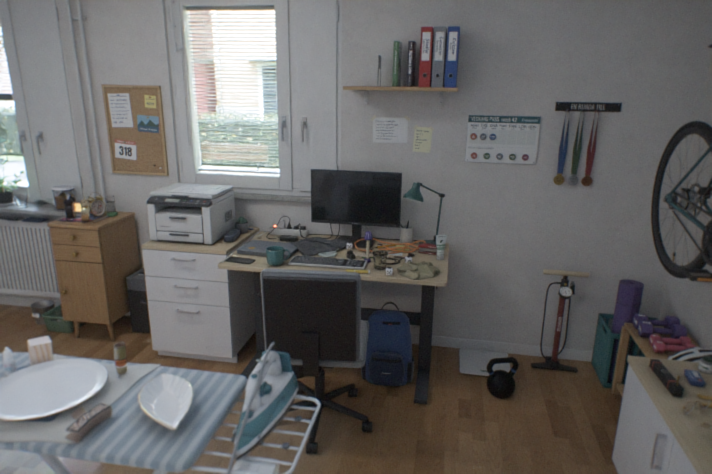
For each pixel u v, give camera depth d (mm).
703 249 2030
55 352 3325
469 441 2552
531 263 3209
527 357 3343
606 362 2989
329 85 3148
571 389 3002
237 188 3452
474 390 2974
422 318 3012
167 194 3052
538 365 3219
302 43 3109
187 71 3285
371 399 2874
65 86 3457
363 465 2381
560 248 3153
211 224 3018
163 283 3089
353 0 2977
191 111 3365
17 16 3383
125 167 3509
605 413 2790
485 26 2892
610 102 2886
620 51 2810
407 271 2657
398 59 2841
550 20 2828
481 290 3314
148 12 3206
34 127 3595
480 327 3384
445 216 3224
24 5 3354
